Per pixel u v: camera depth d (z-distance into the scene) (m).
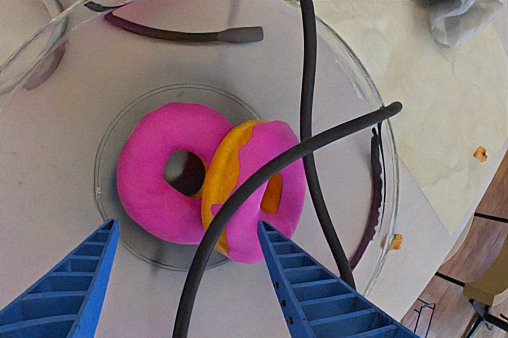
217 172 0.177
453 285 1.984
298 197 0.234
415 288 0.351
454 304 1.995
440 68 0.383
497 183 2.265
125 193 0.187
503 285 0.654
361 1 0.329
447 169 0.381
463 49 0.411
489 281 0.687
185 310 0.140
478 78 0.425
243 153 0.176
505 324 1.937
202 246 0.154
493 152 0.437
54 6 0.181
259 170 0.167
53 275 0.091
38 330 0.074
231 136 0.190
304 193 0.243
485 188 0.425
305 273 0.129
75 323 0.076
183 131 0.203
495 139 0.441
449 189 0.382
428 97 0.369
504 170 2.324
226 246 0.173
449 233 0.381
